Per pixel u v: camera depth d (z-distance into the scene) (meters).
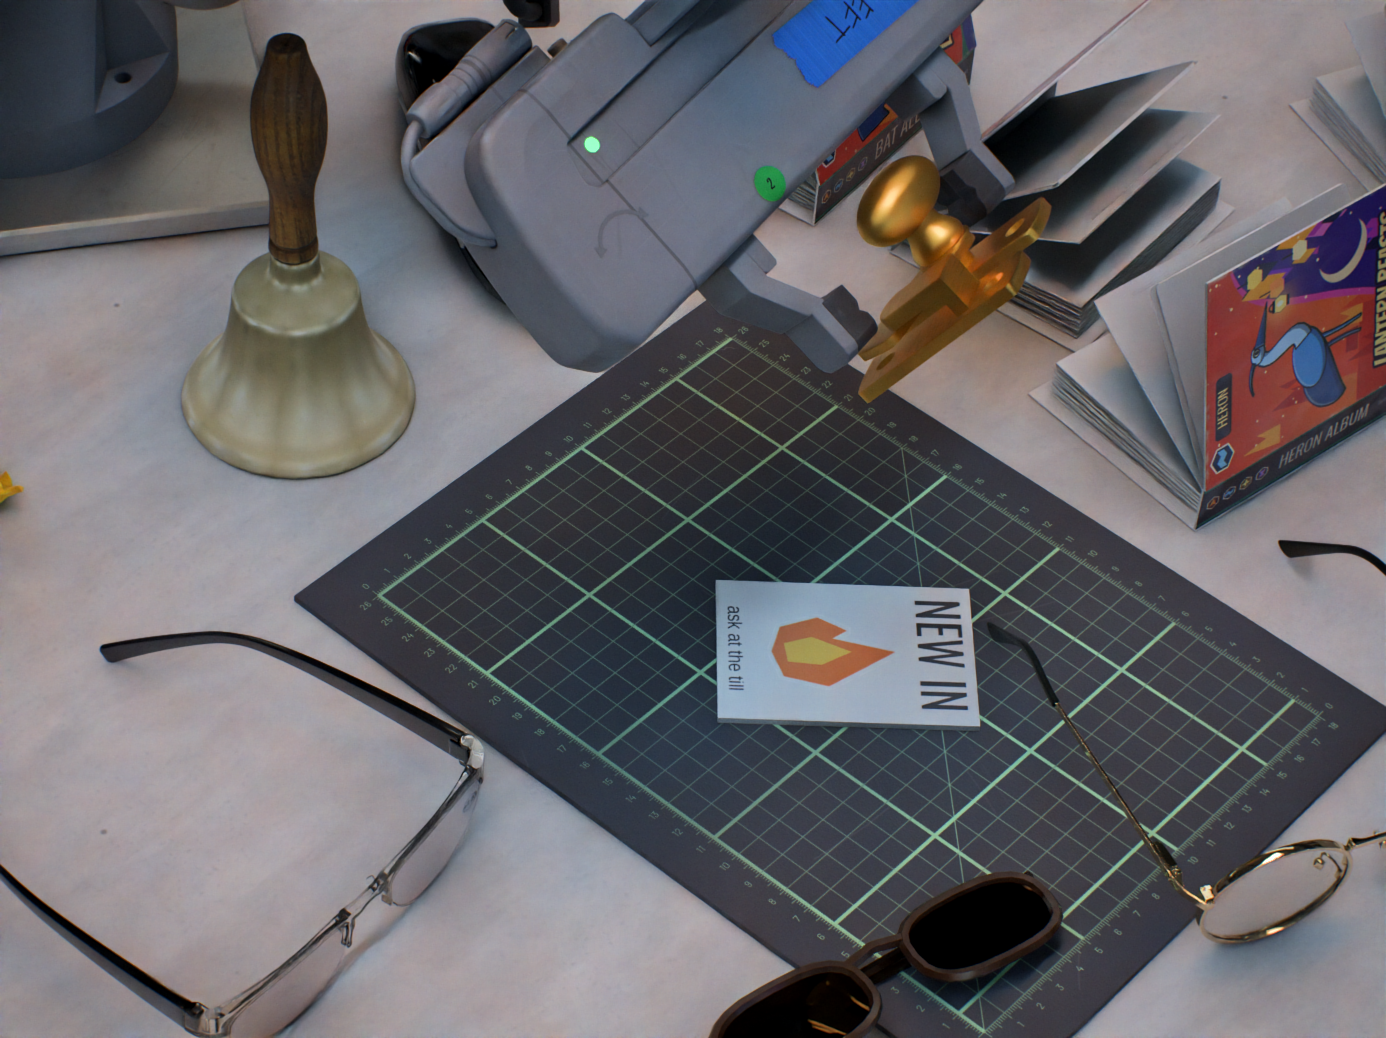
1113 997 1.122
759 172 1.023
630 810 1.160
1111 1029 1.113
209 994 1.103
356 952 1.117
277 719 1.182
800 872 1.146
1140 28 1.467
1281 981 1.130
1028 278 1.332
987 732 1.192
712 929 1.132
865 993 1.097
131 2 1.341
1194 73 1.448
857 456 1.279
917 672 1.205
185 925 1.121
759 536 1.249
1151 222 1.356
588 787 1.166
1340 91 1.420
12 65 1.316
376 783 1.165
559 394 1.297
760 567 1.239
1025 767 1.182
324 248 1.344
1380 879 1.161
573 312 0.994
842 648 1.211
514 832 1.155
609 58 1.012
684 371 1.305
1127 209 1.362
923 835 1.160
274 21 1.437
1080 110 1.367
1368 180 1.406
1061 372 1.301
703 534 1.248
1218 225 1.383
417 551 1.235
